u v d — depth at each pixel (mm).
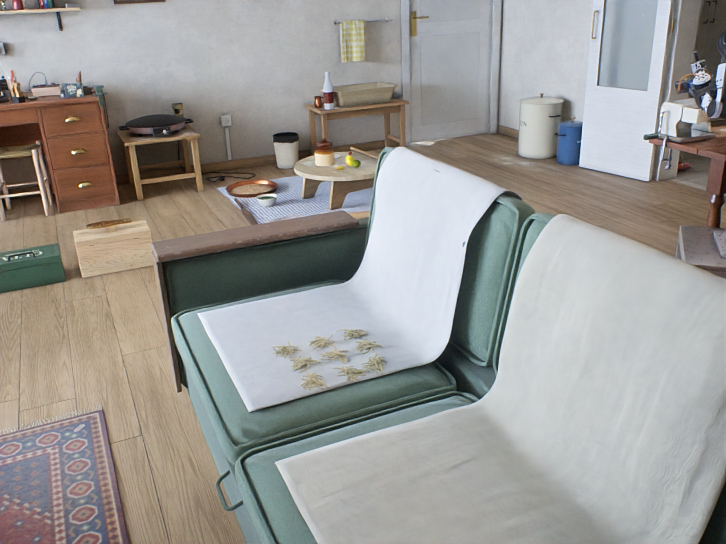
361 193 4914
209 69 5360
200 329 2120
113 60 5065
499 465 1460
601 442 1382
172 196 5021
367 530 1300
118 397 2577
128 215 4639
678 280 1273
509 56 6256
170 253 2226
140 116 5271
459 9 6060
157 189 5209
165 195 5051
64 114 4532
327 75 5386
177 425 2399
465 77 6311
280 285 2428
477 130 6560
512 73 6263
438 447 1521
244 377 1829
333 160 4713
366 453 1515
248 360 1906
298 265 2431
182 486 2106
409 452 1510
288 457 1534
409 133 6241
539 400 1552
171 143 5432
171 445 2296
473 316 1854
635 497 1297
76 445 2303
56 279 3599
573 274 1484
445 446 1523
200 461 2213
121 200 4973
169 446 2291
